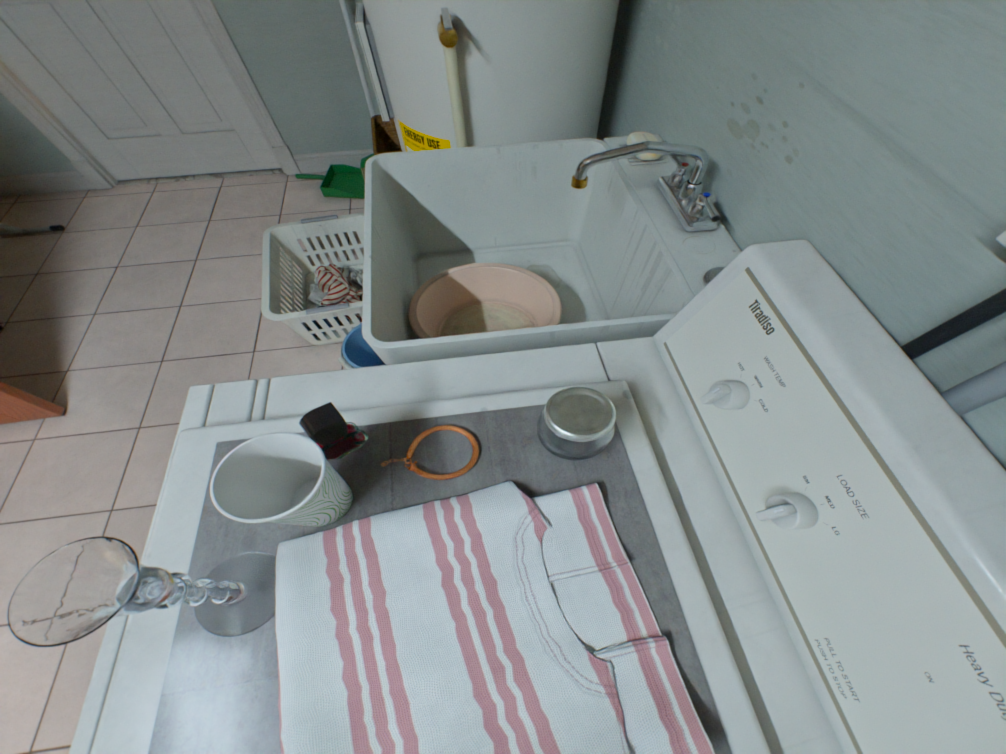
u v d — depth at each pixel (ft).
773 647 1.250
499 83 2.931
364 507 1.402
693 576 1.287
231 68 6.141
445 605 1.215
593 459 1.491
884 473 1.045
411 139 3.567
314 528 1.366
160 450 4.725
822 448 1.187
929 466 0.992
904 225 1.572
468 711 1.084
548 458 1.494
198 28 5.814
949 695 0.923
